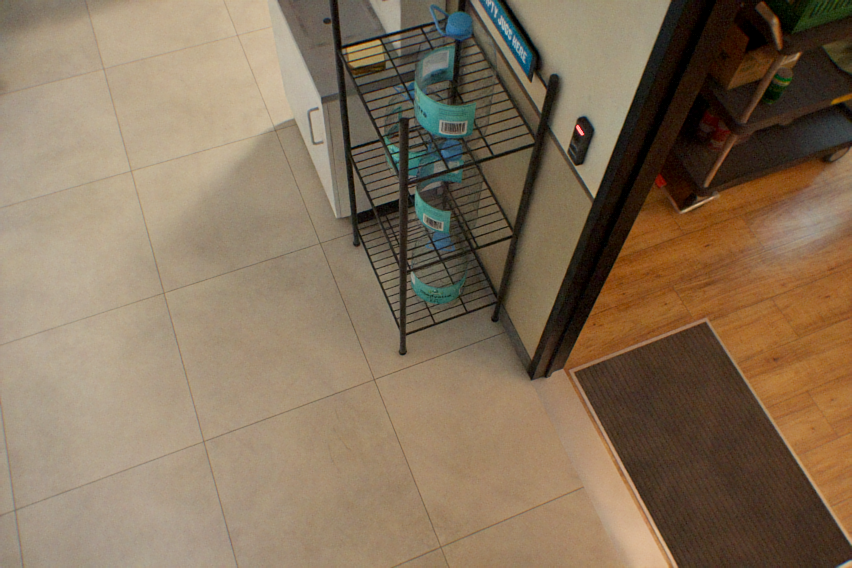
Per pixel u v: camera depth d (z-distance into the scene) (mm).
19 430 2449
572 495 2396
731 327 2709
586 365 2616
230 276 2755
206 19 3411
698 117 2943
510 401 2546
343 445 2455
